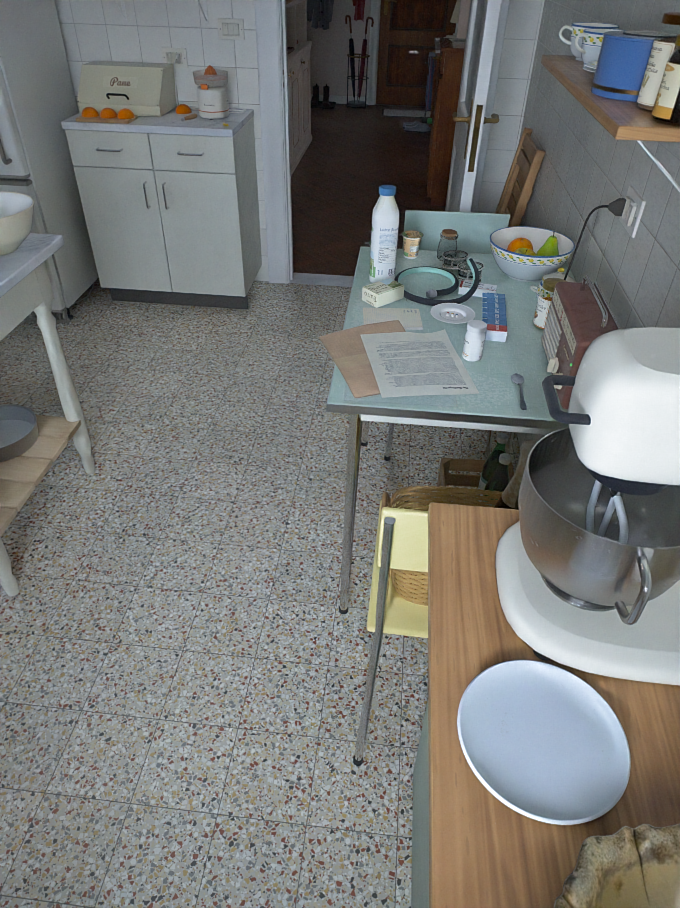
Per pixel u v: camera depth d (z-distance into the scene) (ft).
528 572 2.559
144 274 10.542
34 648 5.681
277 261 11.599
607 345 1.970
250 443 8.063
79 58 9.914
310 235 13.833
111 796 4.715
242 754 4.978
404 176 17.506
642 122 3.321
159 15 9.447
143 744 5.024
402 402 4.404
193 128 9.007
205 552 6.612
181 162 9.361
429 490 4.577
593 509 2.530
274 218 11.111
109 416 8.456
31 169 8.955
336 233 13.961
